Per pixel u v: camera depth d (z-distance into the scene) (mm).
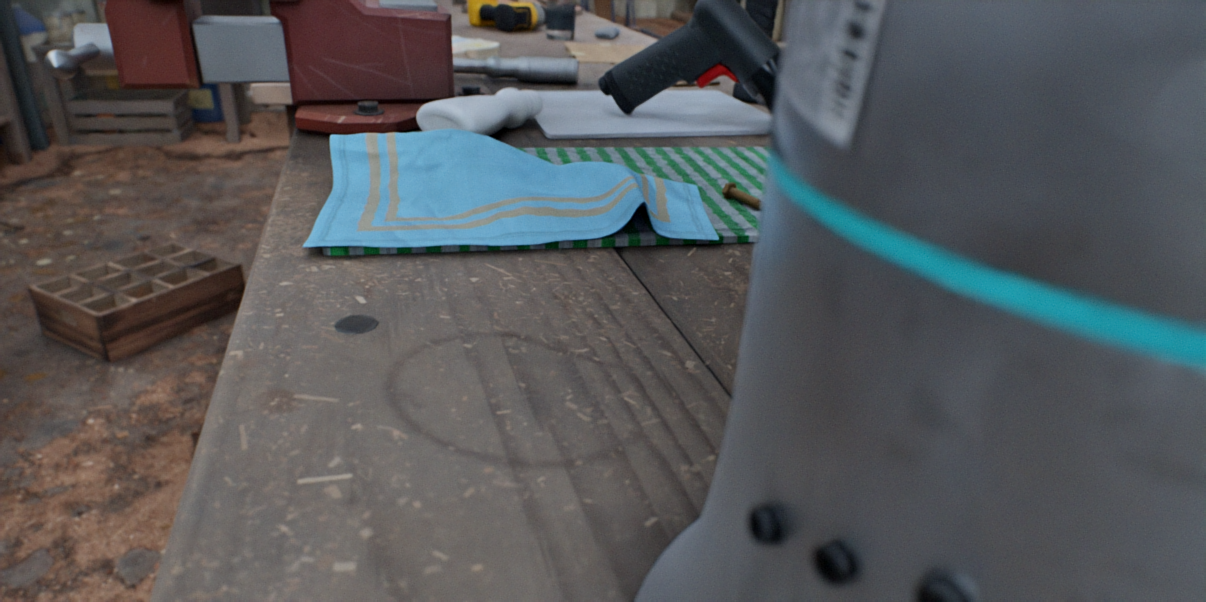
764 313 117
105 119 3584
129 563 1310
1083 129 67
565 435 255
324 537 207
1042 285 74
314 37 590
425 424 257
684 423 264
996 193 74
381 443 246
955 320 81
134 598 1244
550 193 447
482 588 194
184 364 1900
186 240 2624
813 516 106
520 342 311
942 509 88
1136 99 64
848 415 97
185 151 3608
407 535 209
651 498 228
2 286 2240
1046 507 79
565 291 357
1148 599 76
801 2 101
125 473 1520
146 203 2939
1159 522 73
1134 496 74
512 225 405
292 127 1149
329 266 370
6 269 2346
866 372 93
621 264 390
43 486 1474
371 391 273
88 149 3535
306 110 596
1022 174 72
